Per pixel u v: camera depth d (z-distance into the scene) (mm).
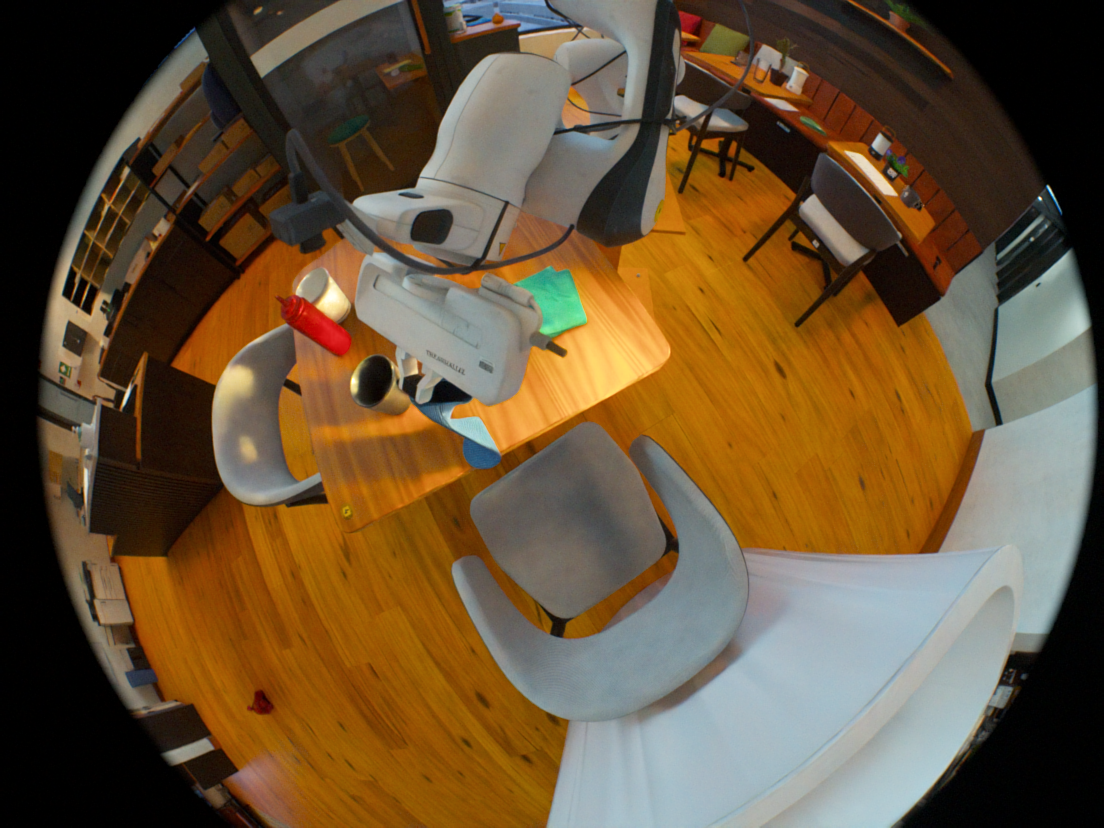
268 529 1169
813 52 827
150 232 672
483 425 496
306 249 125
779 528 1144
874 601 296
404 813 702
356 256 620
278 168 1186
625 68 355
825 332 1354
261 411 644
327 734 862
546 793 833
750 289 1411
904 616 210
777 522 1150
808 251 1432
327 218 117
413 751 891
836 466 1192
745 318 1372
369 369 475
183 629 892
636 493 761
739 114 1261
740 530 1152
